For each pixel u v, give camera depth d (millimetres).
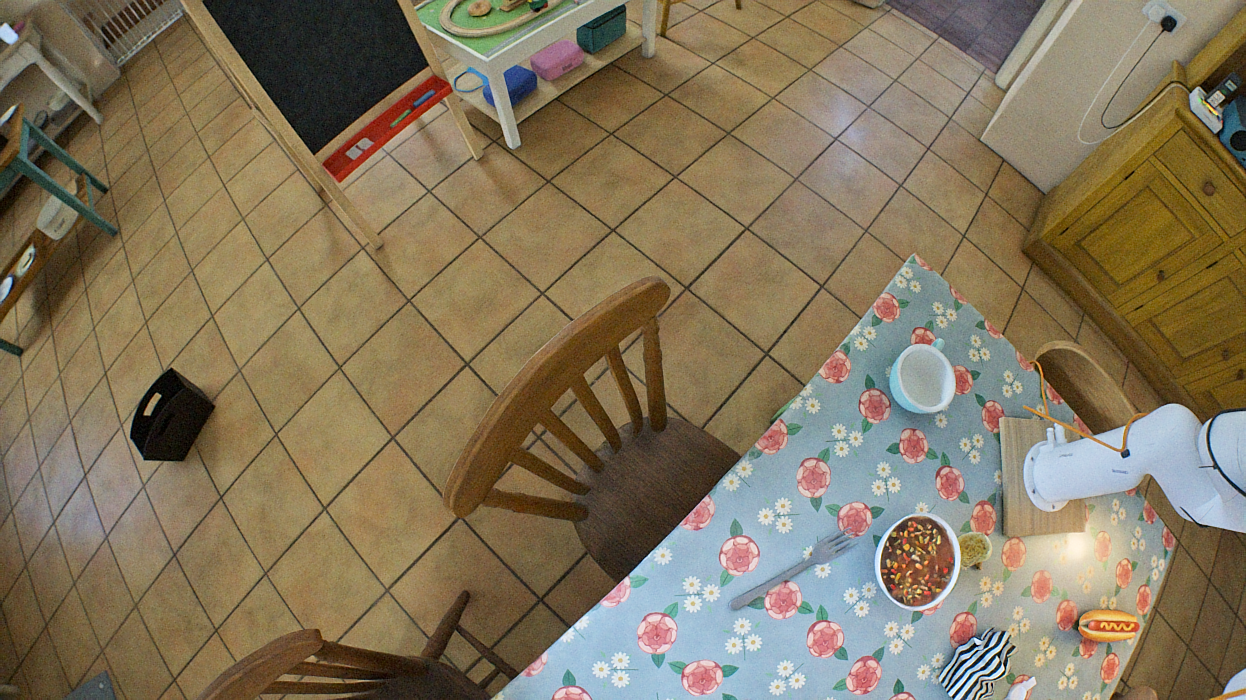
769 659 592
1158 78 1100
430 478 1406
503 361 1544
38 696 934
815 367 1549
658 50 2104
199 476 1364
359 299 1619
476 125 1916
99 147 2050
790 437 707
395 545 1328
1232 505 302
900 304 789
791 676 582
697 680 583
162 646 1121
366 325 1583
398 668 733
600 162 1836
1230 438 298
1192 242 1071
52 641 1039
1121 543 624
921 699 559
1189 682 1044
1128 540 625
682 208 1760
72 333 1556
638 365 1545
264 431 1437
